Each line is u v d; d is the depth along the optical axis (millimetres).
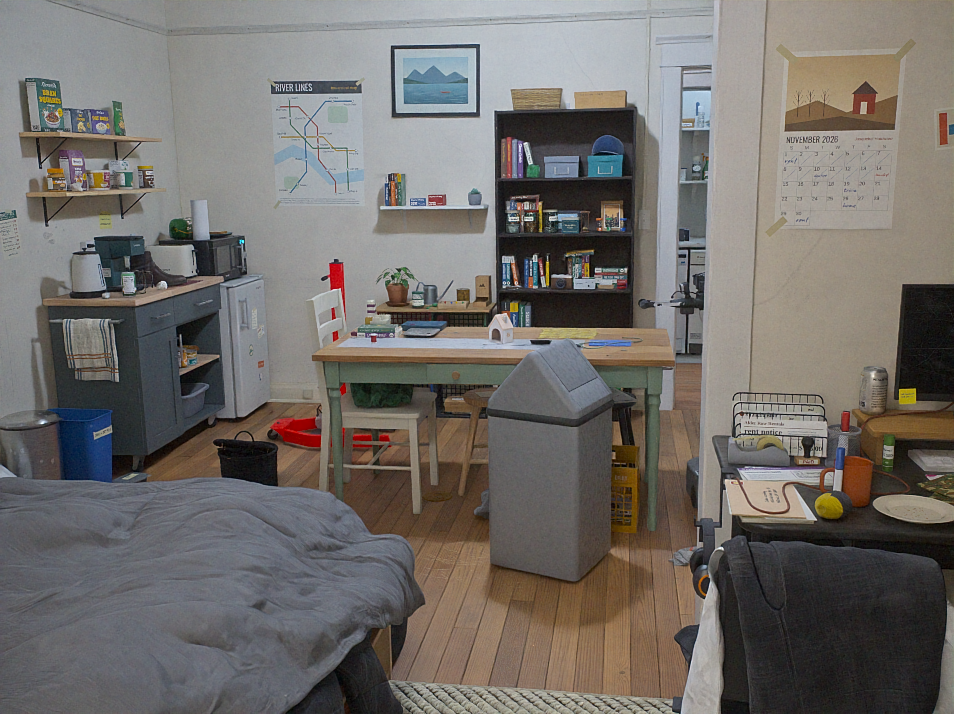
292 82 5863
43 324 4710
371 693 2217
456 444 5231
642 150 5634
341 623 2161
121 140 5137
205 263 5564
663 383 5859
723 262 2611
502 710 2662
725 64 2511
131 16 5509
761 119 2536
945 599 1618
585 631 3106
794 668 1651
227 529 2327
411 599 2647
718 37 2509
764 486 2203
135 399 4674
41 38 4677
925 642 1613
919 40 2444
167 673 1704
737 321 2636
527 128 5663
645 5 5476
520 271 5836
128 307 4584
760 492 2163
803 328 2625
